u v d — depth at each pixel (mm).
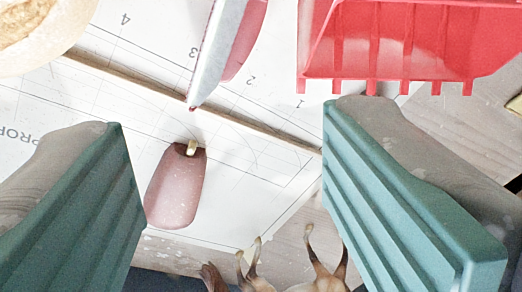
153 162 357
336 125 61
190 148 327
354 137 53
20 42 184
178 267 499
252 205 424
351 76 254
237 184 395
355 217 55
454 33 261
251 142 356
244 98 319
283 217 448
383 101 62
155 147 344
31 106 297
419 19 255
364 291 832
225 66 286
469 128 382
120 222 59
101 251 52
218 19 218
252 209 429
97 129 59
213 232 452
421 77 262
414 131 52
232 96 316
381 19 251
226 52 262
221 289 423
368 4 247
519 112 350
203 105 316
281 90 318
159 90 297
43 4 176
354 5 246
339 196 62
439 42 259
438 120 368
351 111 59
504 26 238
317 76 250
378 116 55
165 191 344
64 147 53
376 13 247
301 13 234
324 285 396
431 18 257
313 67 249
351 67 253
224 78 293
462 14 260
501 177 450
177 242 458
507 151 416
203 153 345
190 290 587
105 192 56
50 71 278
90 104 303
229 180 389
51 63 274
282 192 415
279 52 292
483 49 256
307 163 386
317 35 200
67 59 265
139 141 337
